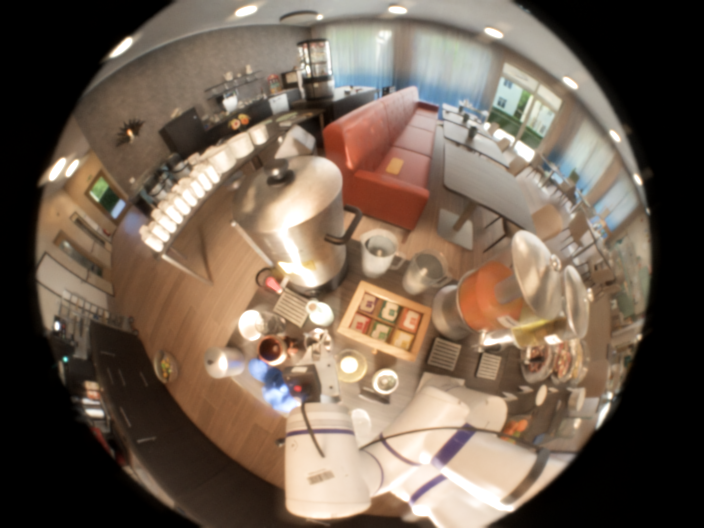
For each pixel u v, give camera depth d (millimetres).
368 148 1269
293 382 169
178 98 1211
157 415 411
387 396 454
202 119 1980
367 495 55
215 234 1802
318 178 305
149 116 922
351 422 166
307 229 295
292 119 1602
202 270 1563
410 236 1646
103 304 877
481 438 82
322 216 296
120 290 1415
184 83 1082
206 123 2126
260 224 270
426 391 194
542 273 184
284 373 172
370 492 65
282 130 1528
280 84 3039
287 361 528
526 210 854
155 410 439
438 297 589
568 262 1299
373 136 1281
